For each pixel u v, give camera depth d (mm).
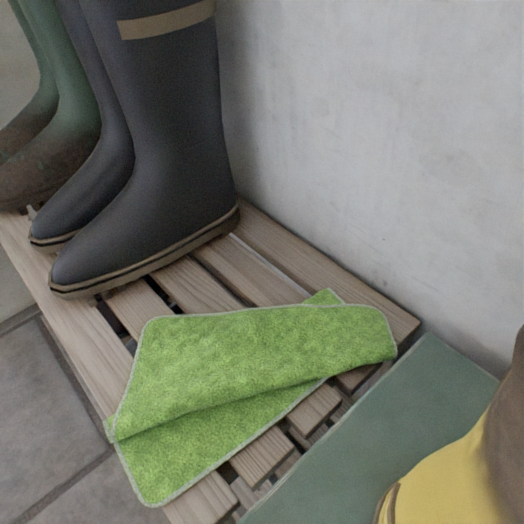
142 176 507
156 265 552
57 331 509
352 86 389
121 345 489
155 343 483
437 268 430
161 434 408
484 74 293
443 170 361
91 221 535
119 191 596
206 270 1010
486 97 300
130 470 387
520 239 340
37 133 730
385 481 340
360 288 526
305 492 338
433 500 209
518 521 131
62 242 606
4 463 810
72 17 463
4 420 872
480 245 373
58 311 531
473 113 314
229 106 570
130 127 476
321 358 443
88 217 585
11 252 616
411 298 488
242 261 573
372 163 421
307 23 390
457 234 386
